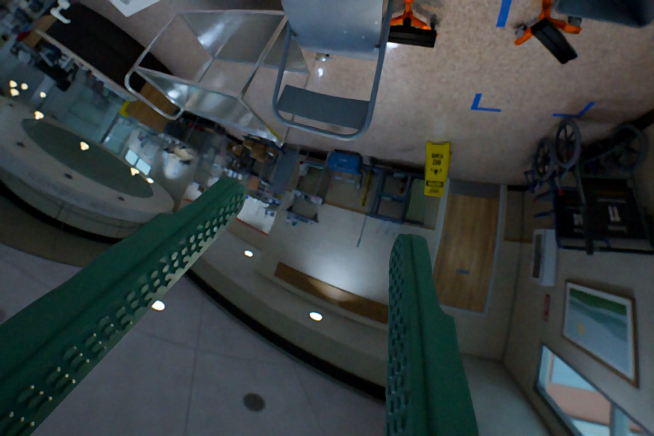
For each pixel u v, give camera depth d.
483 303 2.174
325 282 3.178
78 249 2.017
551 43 0.704
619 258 0.817
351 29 0.799
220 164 5.927
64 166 2.442
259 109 3.430
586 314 0.875
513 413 0.801
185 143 5.661
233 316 2.477
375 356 1.749
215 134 6.264
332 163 3.768
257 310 2.483
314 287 3.156
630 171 0.878
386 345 2.023
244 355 1.742
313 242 3.686
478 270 2.497
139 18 2.209
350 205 3.893
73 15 2.313
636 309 0.550
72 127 5.605
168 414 0.740
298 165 4.756
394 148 3.019
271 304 2.548
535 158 1.735
